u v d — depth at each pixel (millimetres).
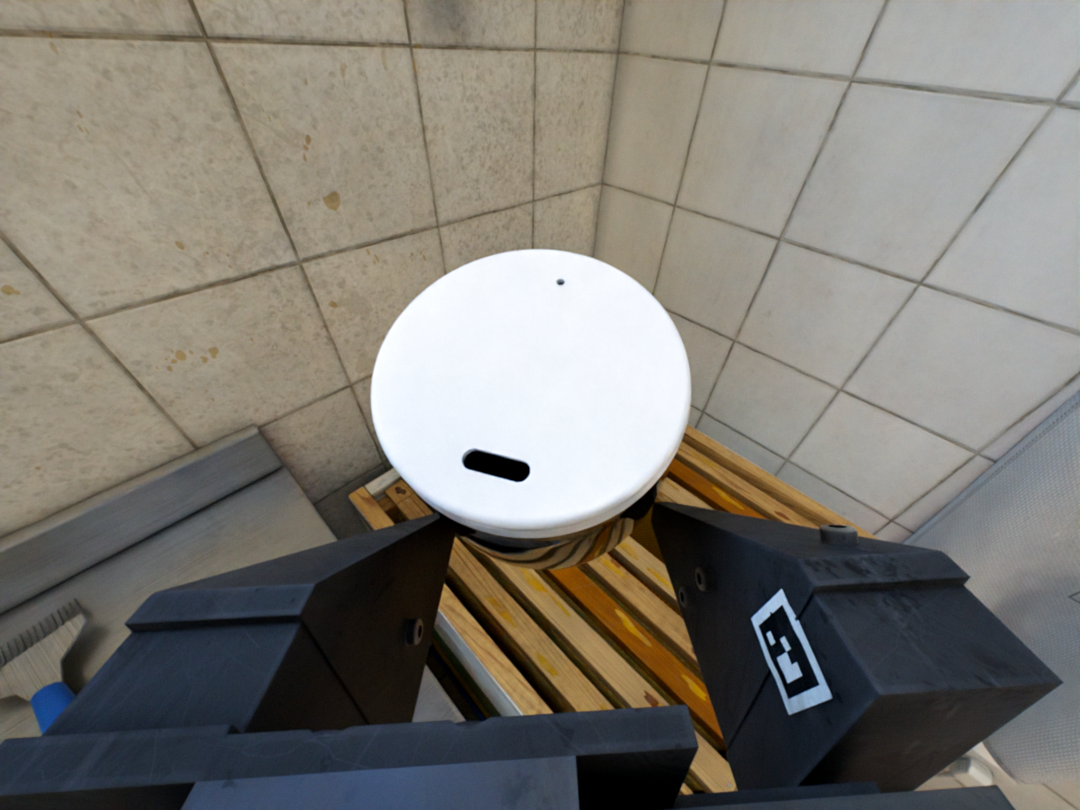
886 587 62
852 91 378
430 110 376
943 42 329
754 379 593
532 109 454
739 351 588
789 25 386
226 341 351
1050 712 425
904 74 351
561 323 93
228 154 291
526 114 452
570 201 577
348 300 412
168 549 366
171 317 315
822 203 435
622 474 76
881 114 373
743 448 669
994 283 376
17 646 304
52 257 256
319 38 294
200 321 330
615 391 85
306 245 358
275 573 70
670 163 525
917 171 374
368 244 398
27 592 325
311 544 378
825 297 477
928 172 370
